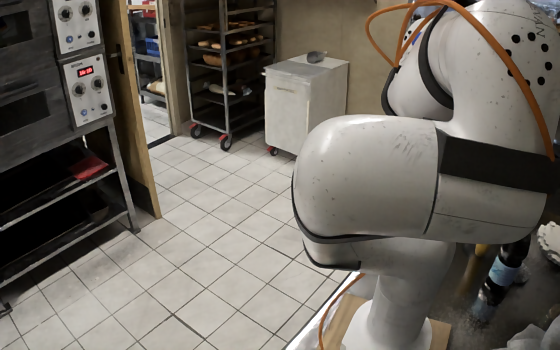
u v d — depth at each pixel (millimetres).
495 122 186
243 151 3023
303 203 238
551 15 4367
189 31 2982
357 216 218
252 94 3039
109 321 1569
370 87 2793
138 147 1995
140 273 1854
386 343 466
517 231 202
